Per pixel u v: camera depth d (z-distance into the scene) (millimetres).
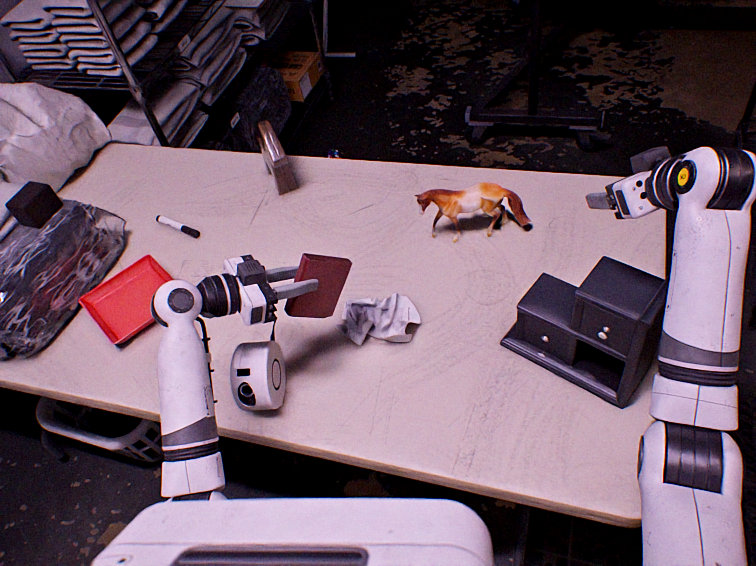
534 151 2585
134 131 1974
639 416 1006
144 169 1669
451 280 1251
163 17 1921
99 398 1203
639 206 756
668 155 760
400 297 1223
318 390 1134
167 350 858
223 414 1133
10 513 1899
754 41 2823
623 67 2859
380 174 1500
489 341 1143
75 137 1645
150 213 1544
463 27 3318
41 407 1799
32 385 1252
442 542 267
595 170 2453
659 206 750
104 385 1220
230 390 1165
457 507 297
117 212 1567
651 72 2800
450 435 1036
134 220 1536
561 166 2500
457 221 1278
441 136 2749
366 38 3410
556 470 970
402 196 1436
